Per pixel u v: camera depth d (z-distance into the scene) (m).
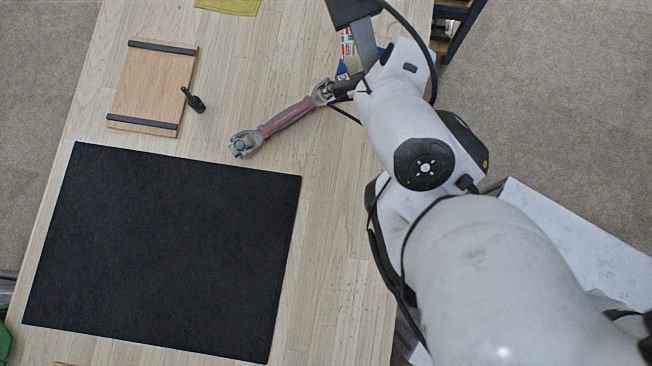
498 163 1.538
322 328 0.698
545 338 0.195
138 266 0.715
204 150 0.763
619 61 1.623
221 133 0.770
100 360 0.688
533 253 0.243
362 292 0.710
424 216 0.352
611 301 0.640
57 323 0.696
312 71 0.795
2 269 1.383
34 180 1.528
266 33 0.812
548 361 0.191
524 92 1.597
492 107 1.584
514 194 0.746
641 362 0.184
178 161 0.754
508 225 0.270
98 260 0.718
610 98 1.591
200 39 0.810
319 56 0.802
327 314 0.702
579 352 0.193
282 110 0.779
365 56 0.534
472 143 0.477
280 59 0.800
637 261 0.721
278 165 0.757
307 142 0.766
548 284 0.221
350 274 0.716
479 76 1.611
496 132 1.563
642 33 1.648
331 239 0.729
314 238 0.729
